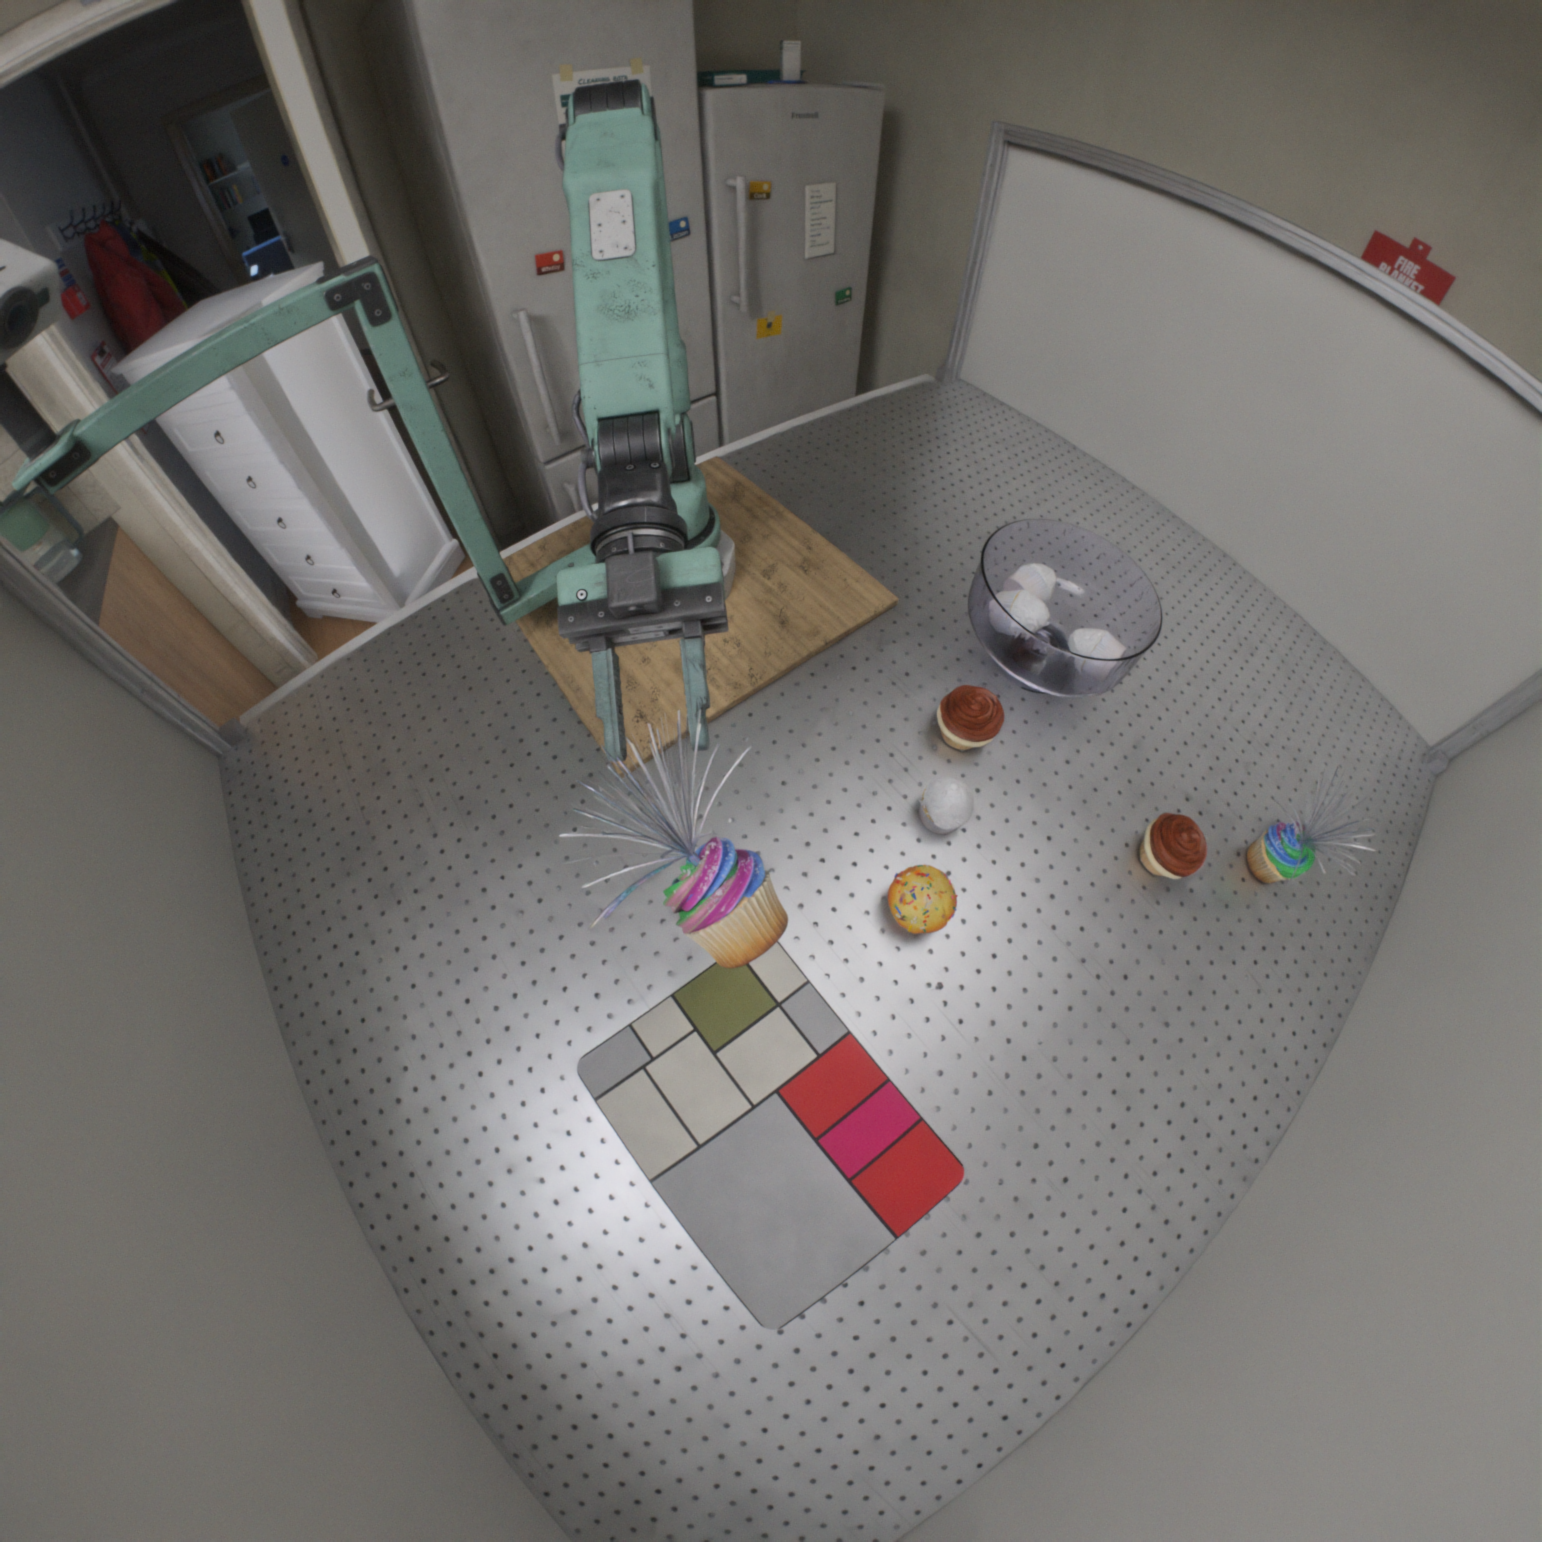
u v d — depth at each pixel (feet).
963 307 3.351
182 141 4.758
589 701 2.359
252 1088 1.401
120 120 3.758
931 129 3.704
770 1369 1.266
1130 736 2.320
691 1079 1.715
